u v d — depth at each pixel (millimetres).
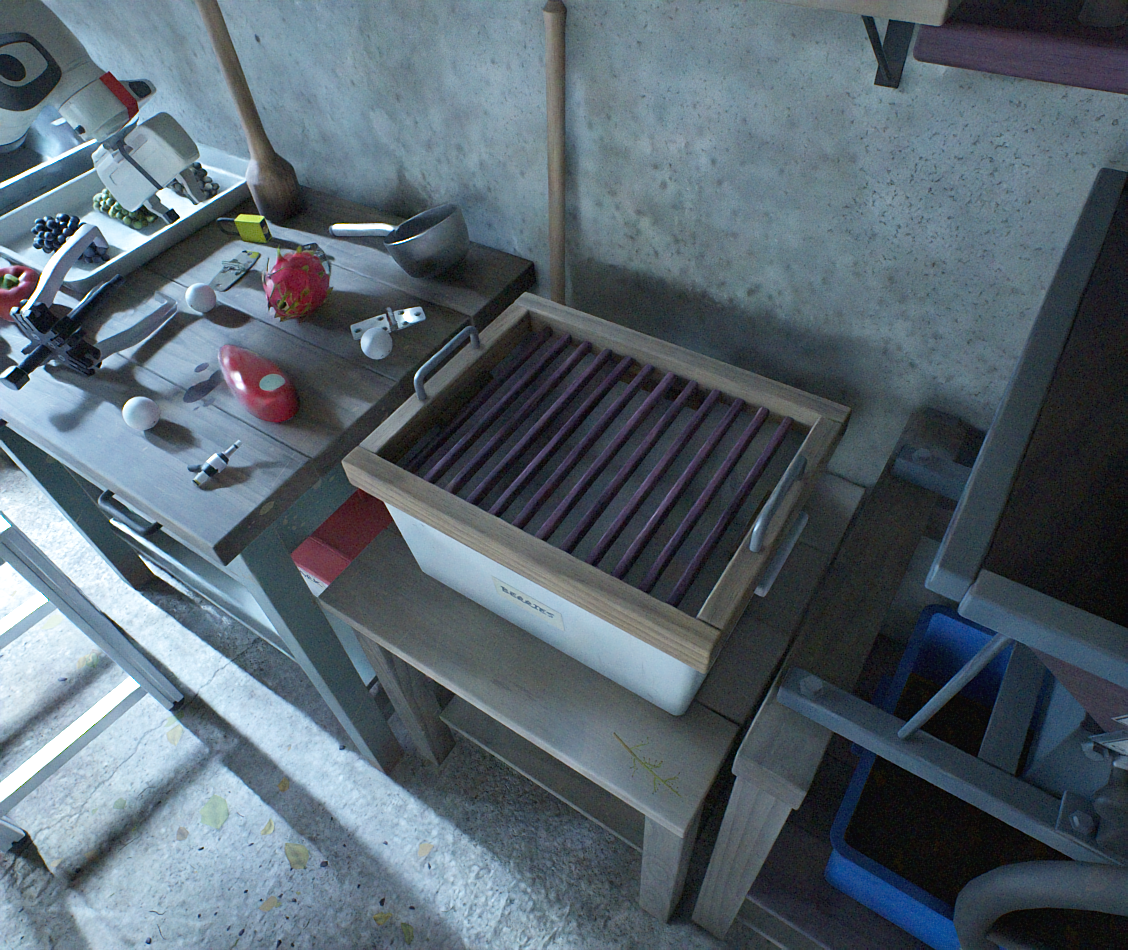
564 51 914
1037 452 467
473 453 1076
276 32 1193
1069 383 514
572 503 845
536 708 927
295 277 1080
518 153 1082
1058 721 631
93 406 1036
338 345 1087
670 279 1080
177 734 1570
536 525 1102
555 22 886
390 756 1464
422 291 1159
